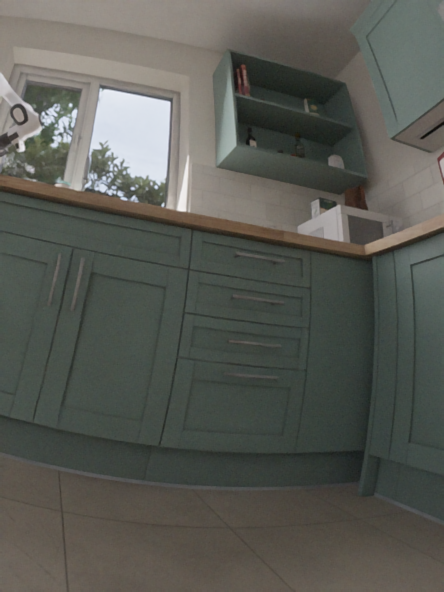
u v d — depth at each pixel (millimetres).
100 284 1079
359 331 882
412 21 997
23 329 1036
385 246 866
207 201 1738
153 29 2212
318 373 851
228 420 845
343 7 1516
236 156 1671
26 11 2375
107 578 383
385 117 1183
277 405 838
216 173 1802
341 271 987
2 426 953
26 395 939
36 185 1192
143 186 3374
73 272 1095
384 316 814
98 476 856
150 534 538
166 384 916
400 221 1183
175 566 414
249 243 1078
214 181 1783
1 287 1099
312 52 1886
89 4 2180
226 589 329
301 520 531
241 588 325
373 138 1544
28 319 1049
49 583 362
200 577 372
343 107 1713
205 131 1930
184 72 2128
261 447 781
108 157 3354
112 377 950
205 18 1993
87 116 2238
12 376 974
